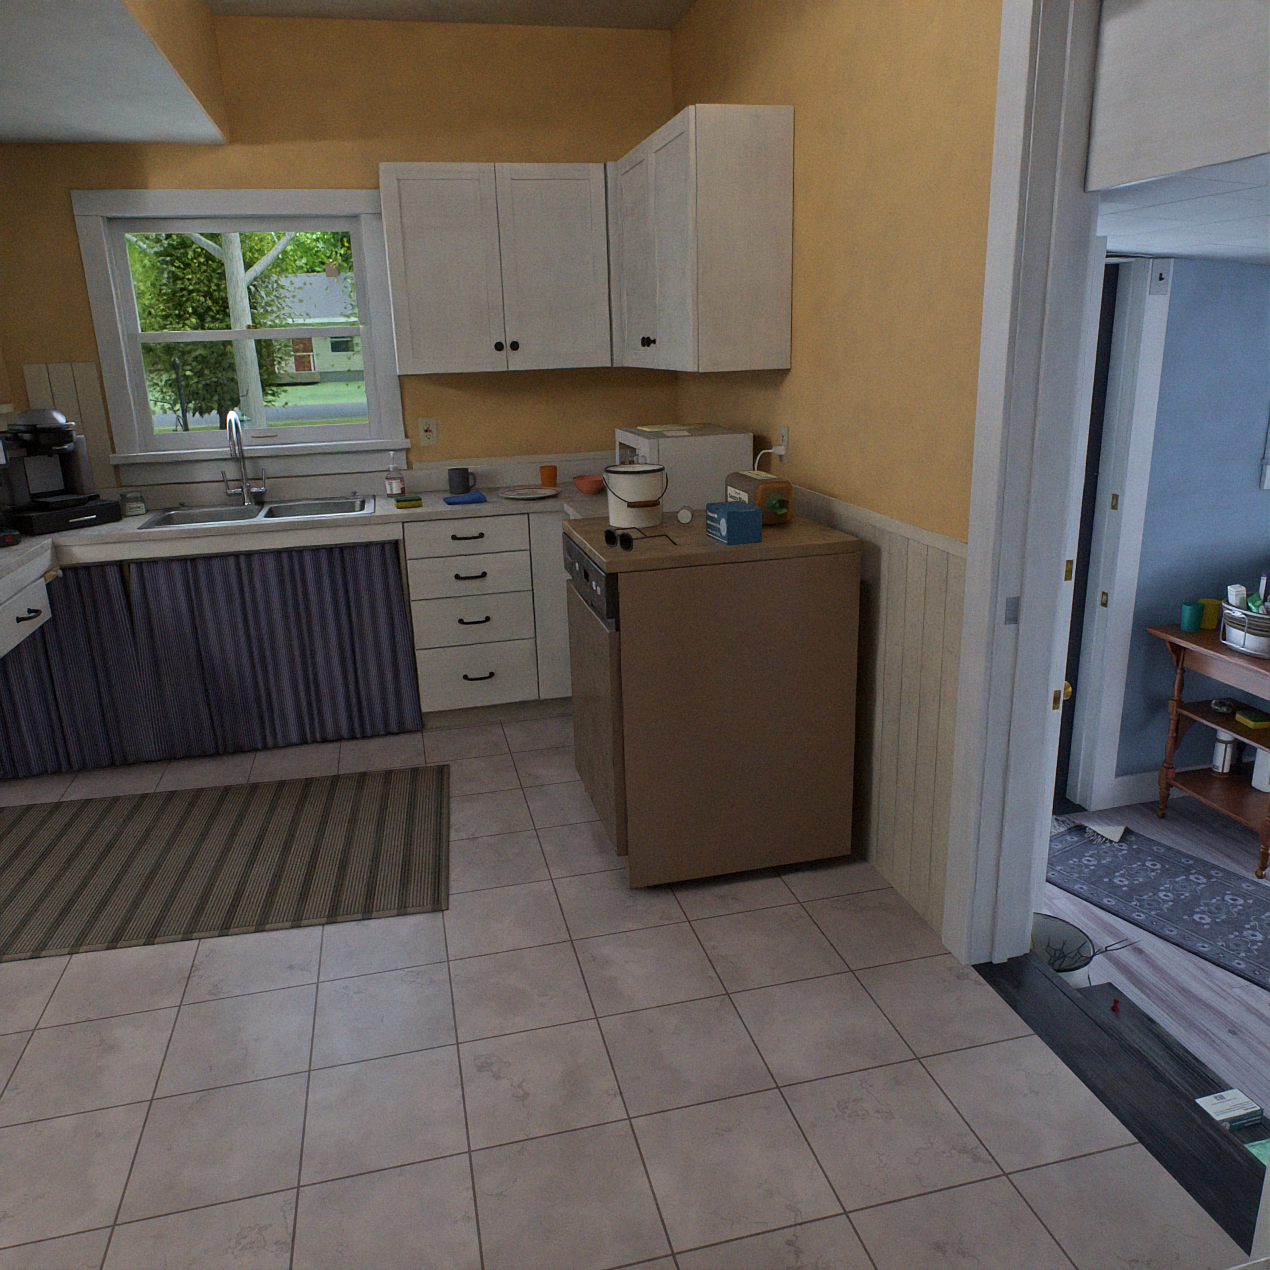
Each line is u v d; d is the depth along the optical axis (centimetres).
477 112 374.3
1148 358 337.5
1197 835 363.8
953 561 222.2
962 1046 206.8
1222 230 266.5
